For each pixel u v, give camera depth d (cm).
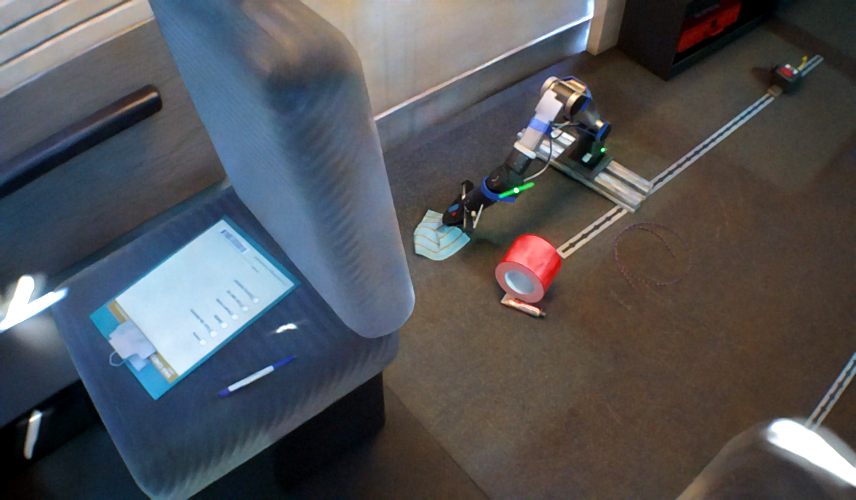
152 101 131.3
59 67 116.0
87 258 150.6
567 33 237.5
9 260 133.0
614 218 194.3
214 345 113.8
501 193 171.4
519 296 175.4
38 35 109.8
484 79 223.2
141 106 130.2
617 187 196.9
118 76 126.8
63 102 121.2
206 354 112.7
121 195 145.7
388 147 213.1
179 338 114.4
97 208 142.9
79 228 142.5
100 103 127.6
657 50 232.3
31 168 119.8
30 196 128.2
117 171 141.0
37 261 138.9
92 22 116.5
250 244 127.7
